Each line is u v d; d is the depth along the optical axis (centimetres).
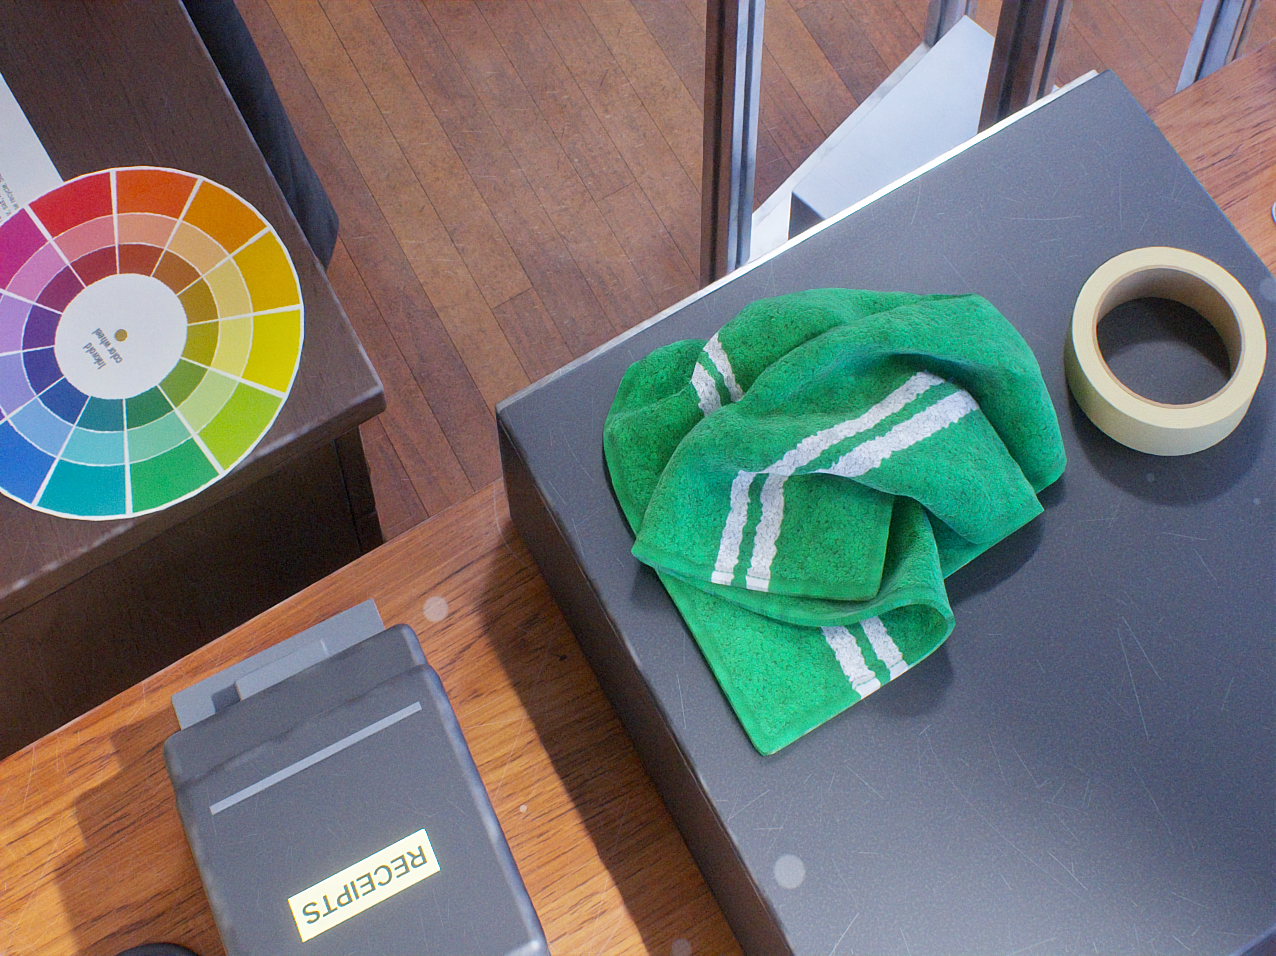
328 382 127.9
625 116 250.5
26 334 129.6
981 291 114.4
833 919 98.8
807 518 105.7
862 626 105.0
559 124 250.1
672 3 258.1
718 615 105.5
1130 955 97.8
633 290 239.4
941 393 107.2
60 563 122.9
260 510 132.4
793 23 256.3
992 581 106.5
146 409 127.1
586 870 111.6
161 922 110.9
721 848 103.6
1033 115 119.6
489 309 238.6
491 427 231.6
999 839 100.4
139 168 135.1
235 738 104.5
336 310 130.3
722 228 215.1
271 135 157.6
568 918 110.5
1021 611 105.7
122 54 139.6
